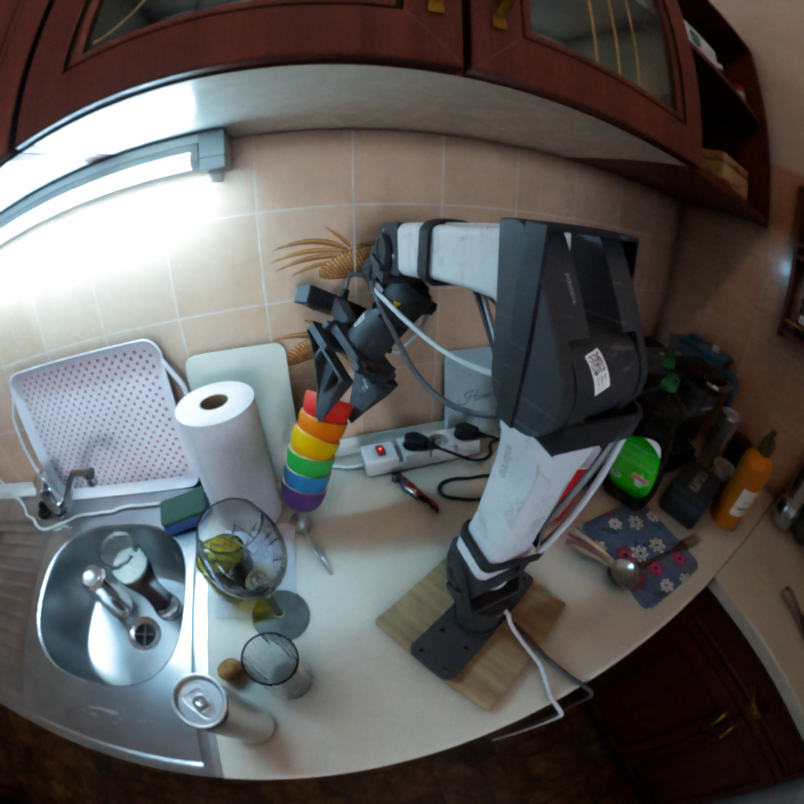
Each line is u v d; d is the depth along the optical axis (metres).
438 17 0.166
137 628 0.469
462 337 0.698
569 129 0.333
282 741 0.262
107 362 0.490
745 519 0.491
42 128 0.106
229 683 0.319
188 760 0.203
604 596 0.429
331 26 0.155
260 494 0.520
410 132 0.469
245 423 0.461
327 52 0.169
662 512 0.556
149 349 0.510
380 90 0.262
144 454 0.583
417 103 0.309
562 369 0.166
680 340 0.713
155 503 0.572
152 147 0.304
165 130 0.267
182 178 0.401
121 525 0.519
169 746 0.211
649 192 0.639
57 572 0.401
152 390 0.541
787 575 0.329
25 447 0.455
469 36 0.184
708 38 0.239
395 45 0.176
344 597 0.456
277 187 0.460
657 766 0.352
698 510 0.483
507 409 0.211
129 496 0.584
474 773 0.635
